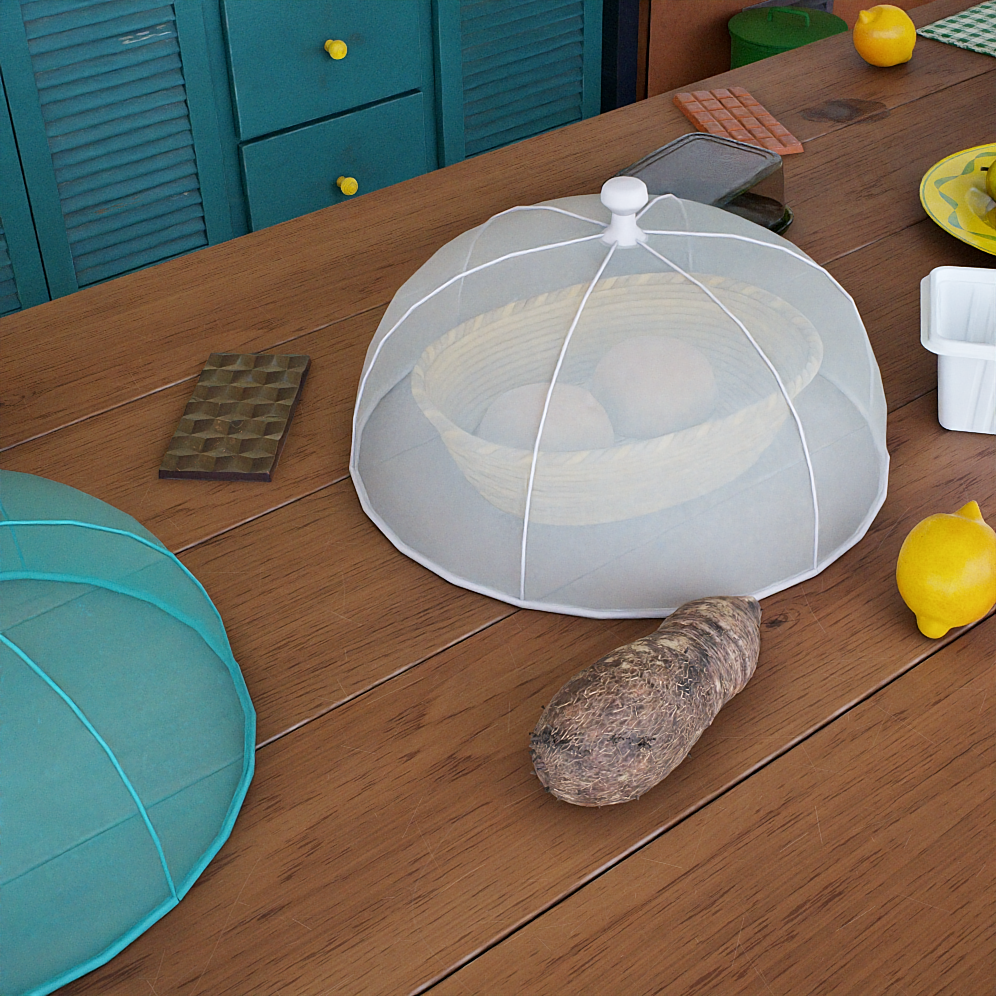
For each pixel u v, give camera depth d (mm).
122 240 2405
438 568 930
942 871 742
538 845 760
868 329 1164
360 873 748
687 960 703
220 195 2477
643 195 923
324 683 859
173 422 1080
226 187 2504
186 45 2317
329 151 2575
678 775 796
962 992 686
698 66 3168
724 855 753
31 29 2162
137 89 2305
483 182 1392
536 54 2775
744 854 753
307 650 881
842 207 1336
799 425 884
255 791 793
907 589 868
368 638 889
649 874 744
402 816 777
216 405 1081
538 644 881
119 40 2254
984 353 990
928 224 1305
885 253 1264
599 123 1497
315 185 2589
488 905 731
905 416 1065
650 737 746
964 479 1003
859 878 739
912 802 778
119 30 2241
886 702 837
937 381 1102
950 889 733
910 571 865
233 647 885
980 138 1449
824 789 786
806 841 759
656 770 753
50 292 2366
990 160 1359
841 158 1419
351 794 790
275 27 2401
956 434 1046
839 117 1495
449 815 777
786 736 817
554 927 720
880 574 926
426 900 734
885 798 780
